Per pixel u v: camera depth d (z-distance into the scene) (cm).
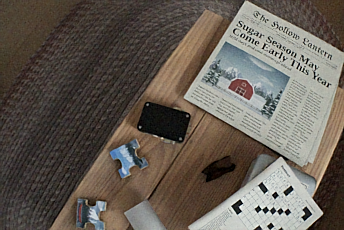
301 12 117.5
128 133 52.4
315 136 49.1
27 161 100.2
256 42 55.7
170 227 46.8
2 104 108.3
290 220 39.6
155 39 114.5
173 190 48.9
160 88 55.0
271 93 52.1
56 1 125.6
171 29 115.7
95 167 50.6
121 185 49.4
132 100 106.4
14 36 120.4
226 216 40.5
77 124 104.2
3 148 102.0
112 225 47.1
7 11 126.4
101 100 107.2
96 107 106.4
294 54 54.6
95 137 102.5
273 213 40.2
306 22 115.7
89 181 49.8
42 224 92.4
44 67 112.8
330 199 91.5
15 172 98.9
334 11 118.8
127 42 114.8
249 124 50.3
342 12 118.7
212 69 53.9
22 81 111.3
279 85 52.6
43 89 109.6
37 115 106.0
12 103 108.4
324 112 50.5
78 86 109.2
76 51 114.4
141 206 43.5
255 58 54.5
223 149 50.9
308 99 51.6
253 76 53.3
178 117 50.3
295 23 115.7
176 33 115.3
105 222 47.1
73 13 121.3
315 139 49.3
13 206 94.5
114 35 116.0
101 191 49.1
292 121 50.2
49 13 123.3
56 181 97.5
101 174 50.1
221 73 53.6
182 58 56.9
